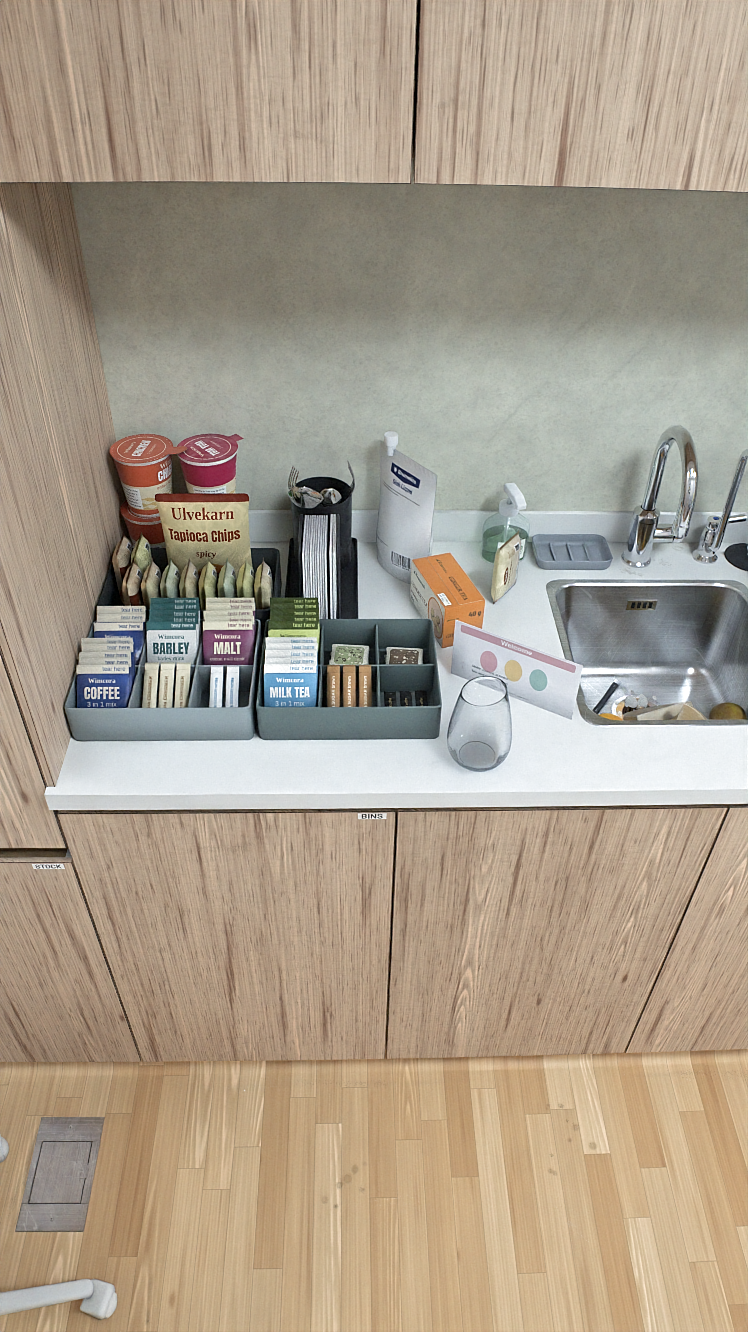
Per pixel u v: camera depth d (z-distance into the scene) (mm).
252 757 1210
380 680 1291
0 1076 1752
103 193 1223
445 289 1324
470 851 1275
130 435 1463
